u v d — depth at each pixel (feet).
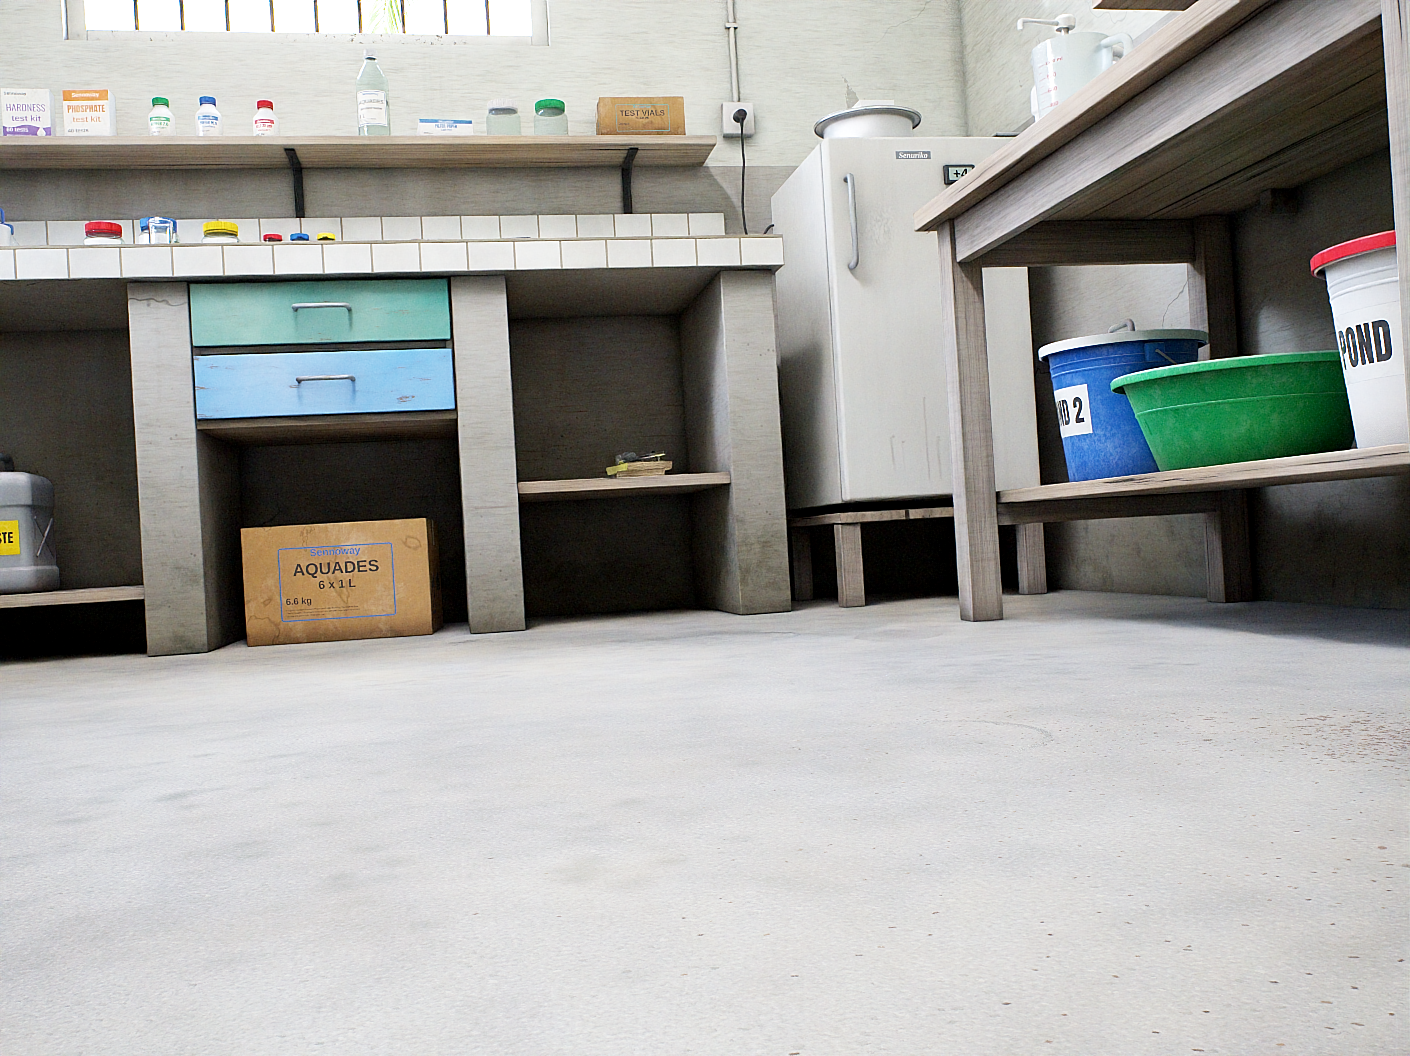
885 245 9.806
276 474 10.763
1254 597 8.019
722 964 1.753
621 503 11.285
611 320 11.299
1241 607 7.517
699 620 9.294
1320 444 5.699
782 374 11.348
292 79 10.845
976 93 11.671
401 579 9.427
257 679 6.591
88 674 7.596
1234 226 8.006
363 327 9.099
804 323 10.566
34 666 8.572
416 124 11.025
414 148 10.480
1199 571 8.597
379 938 1.967
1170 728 3.453
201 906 2.215
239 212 10.748
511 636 8.759
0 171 10.418
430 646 8.253
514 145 10.555
